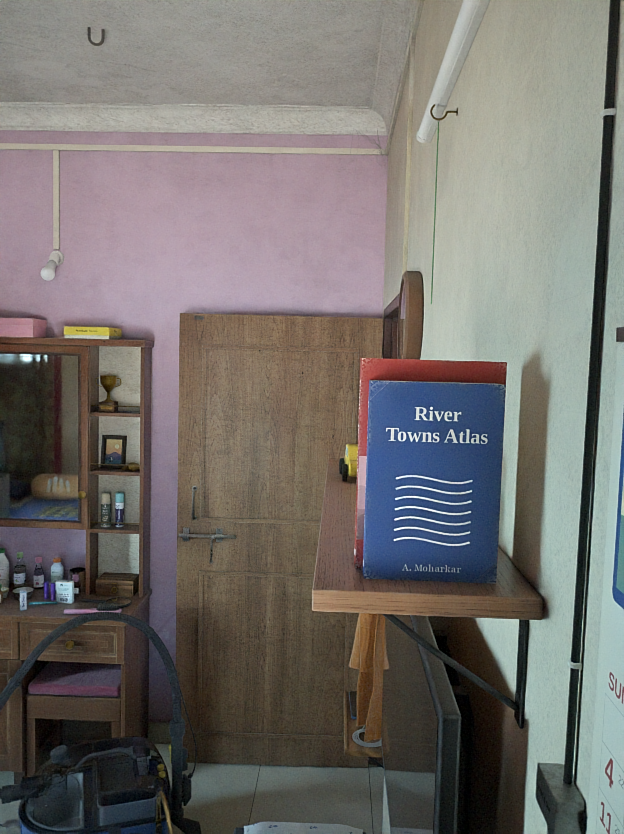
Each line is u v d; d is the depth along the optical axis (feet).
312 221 10.437
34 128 10.483
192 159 10.442
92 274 10.638
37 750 10.012
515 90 2.560
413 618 2.994
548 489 2.017
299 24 7.576
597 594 1.618
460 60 3.688
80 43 8.189
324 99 9.767
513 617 2.022
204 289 10.584
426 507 2.127
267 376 10.135
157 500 10.867
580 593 1.682
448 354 3.964
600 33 1.707
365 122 10.227
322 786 10.150
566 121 1.952
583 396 1.750
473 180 3.349
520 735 2.235
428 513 2.128
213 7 7.254
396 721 3.579
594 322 1.630
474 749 2.935
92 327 10.131
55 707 9.866
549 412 2.029
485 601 2.022
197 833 8.722
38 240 10.633
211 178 10.452
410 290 5.257
